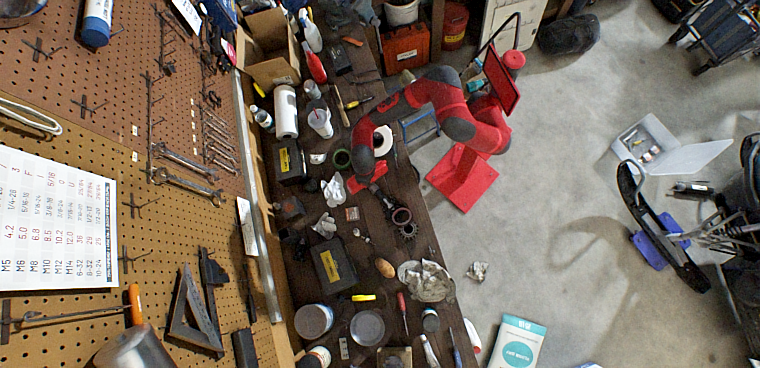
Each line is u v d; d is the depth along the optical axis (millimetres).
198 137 1000
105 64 661
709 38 2150
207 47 1248
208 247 878
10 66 446
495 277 2155
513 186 2314
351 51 1686
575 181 2261
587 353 1931
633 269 2034
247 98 1572
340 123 1568
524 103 2486
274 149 1463
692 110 2284
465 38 2729
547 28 2425
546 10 2468
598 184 2231
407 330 1254
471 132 953
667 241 1894
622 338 1924
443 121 925
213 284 844
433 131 2515
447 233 2284
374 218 1415
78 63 585
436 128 2519
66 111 533
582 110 2407
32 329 381
